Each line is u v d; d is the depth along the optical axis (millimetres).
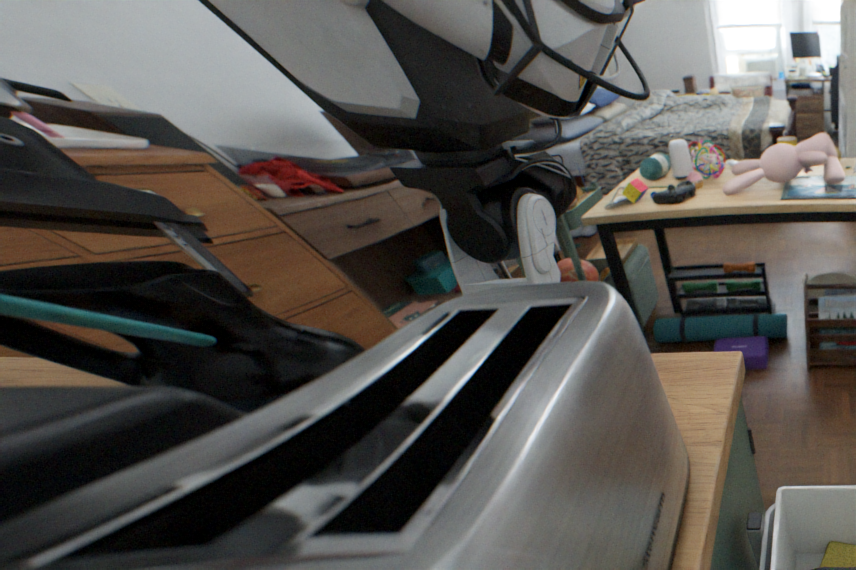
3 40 1499
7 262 1183
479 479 166
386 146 579
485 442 180
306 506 155
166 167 1361
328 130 2043
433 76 508
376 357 228
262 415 193
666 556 320
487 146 589
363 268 2105
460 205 625
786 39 4831
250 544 144
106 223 395
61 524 154
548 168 737
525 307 264
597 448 231
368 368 220
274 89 1912
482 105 555
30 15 1538
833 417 1720
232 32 1849
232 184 1452
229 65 1822
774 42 4882
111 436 204
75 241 1243
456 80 522
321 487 161
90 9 1617
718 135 2917
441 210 674
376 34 476
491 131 583
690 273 1987
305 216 1632
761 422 1699
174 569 140
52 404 205
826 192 1438
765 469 1537
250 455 174
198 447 179
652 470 305
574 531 203
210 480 166
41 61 1533
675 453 357
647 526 290
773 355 1998
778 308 2285
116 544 153
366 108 520
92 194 376
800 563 534
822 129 5053
